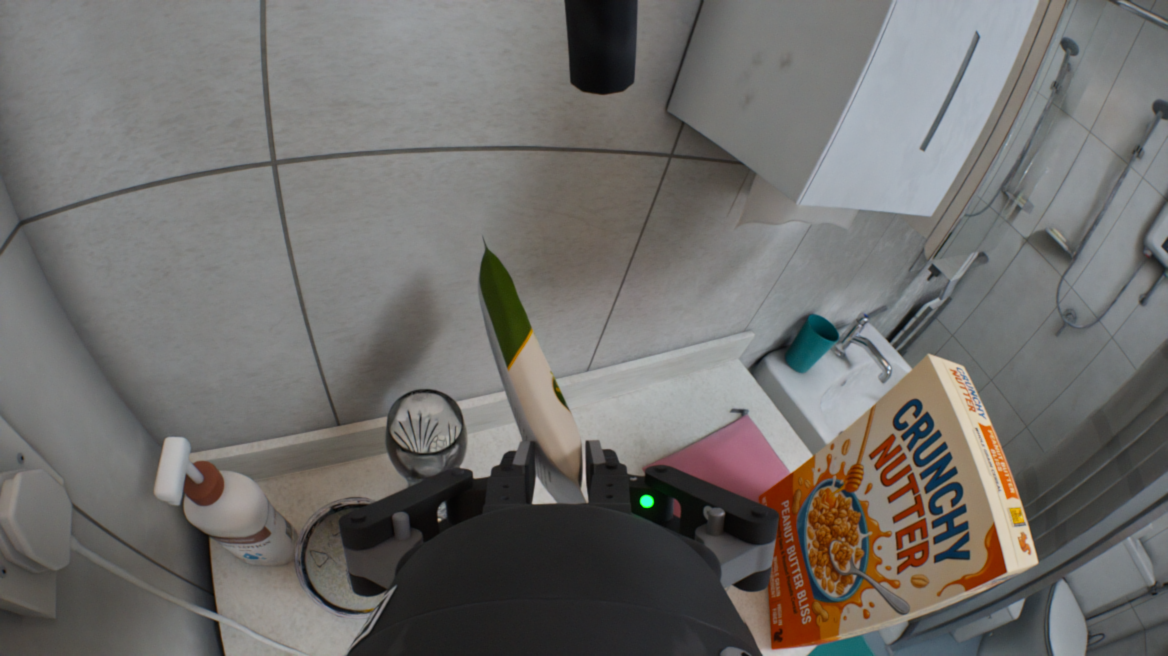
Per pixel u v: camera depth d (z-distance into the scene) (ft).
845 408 3.046
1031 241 3.838
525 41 0.758
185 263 0.731
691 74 0.904
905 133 0.738
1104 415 1.837
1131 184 2.175
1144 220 2.096
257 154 0.674
